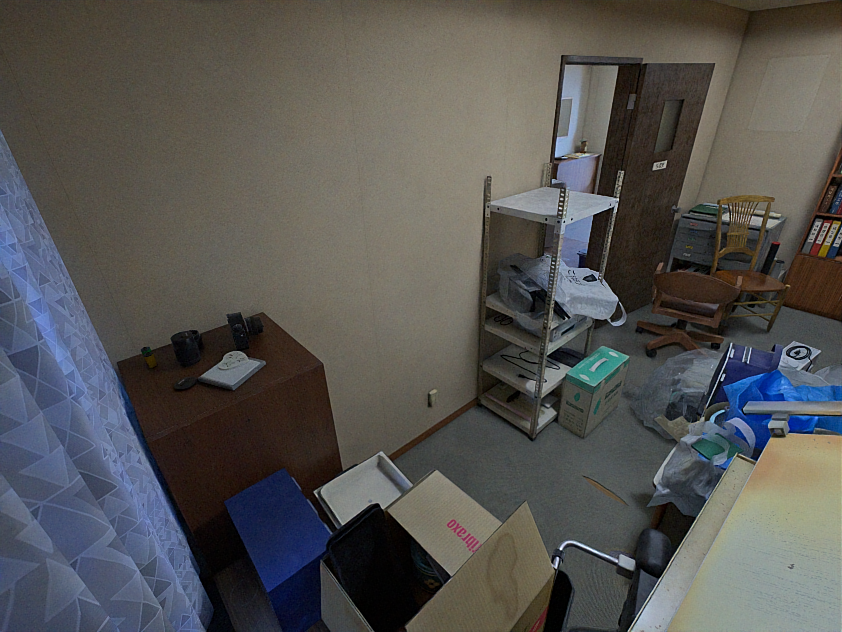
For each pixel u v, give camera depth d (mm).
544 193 2338
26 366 251
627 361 2607
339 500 1344
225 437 1109
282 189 1470
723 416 1928
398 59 1591
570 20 2158
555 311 2286
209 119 1250
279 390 1171
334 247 1694
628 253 3497
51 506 207
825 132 3579
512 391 2878
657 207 3463
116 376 1197
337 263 1730
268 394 1151
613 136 3017
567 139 6567
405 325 2135
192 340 1229
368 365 2059
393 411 2315
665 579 1118
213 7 1163
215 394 1127
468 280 2350
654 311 3242
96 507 228
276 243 1525
